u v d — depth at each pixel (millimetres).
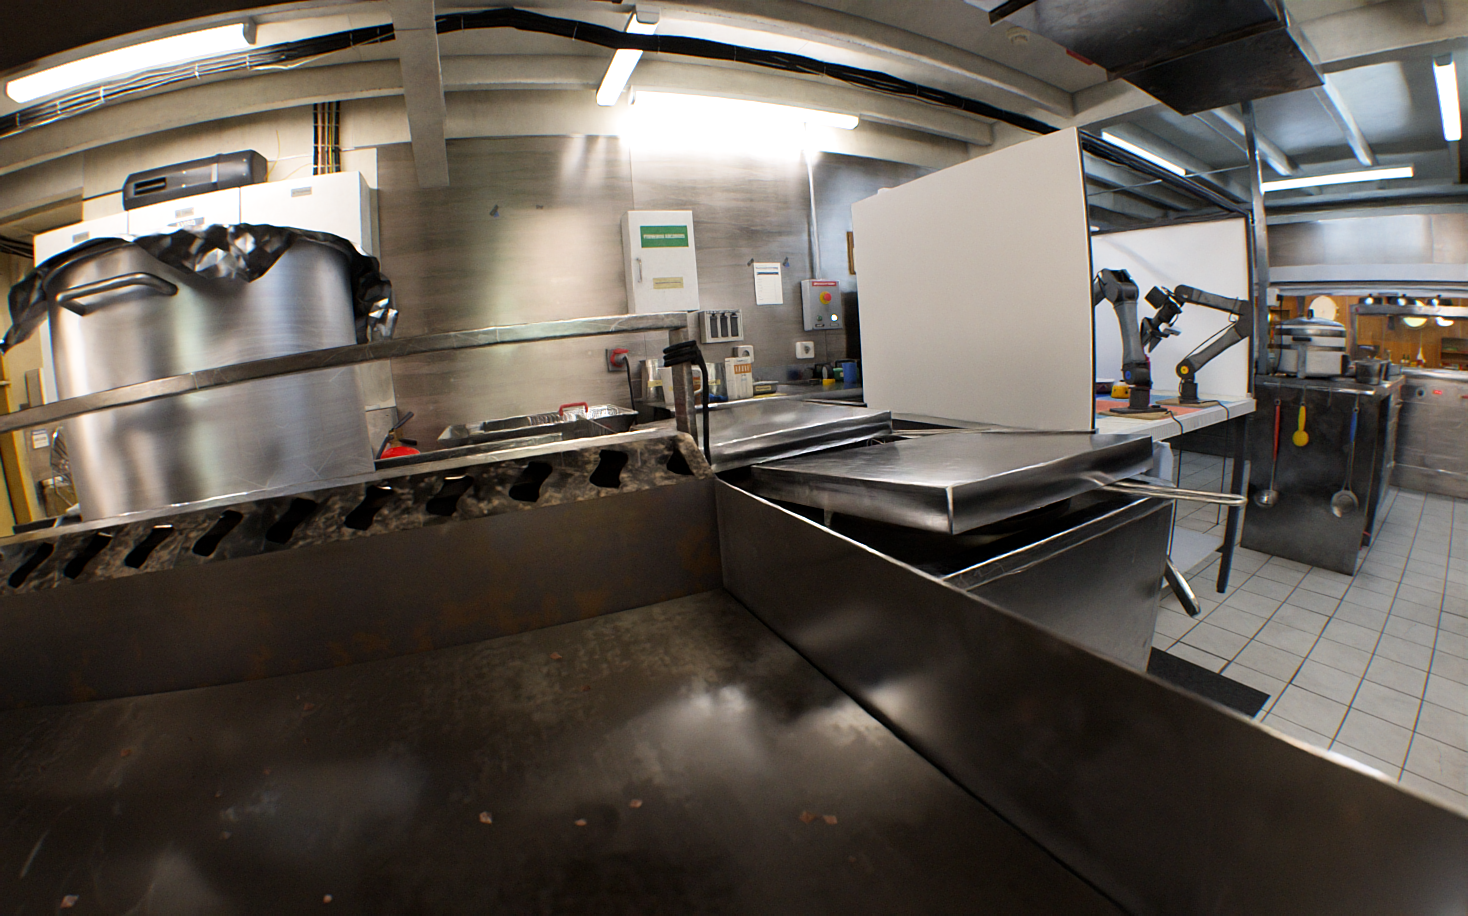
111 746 209
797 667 320
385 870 172
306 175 1836
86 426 357
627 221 2325
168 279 374
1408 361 5051
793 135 2703
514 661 343
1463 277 2224
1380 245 2838
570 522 392
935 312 1633
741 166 2619
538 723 277
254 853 166
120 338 355
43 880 111
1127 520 590
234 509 330
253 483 458
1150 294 1674
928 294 1645
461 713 285
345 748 246
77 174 1351
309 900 150
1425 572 1601
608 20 1780
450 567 361
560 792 225
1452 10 747
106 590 254
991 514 517
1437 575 1544
